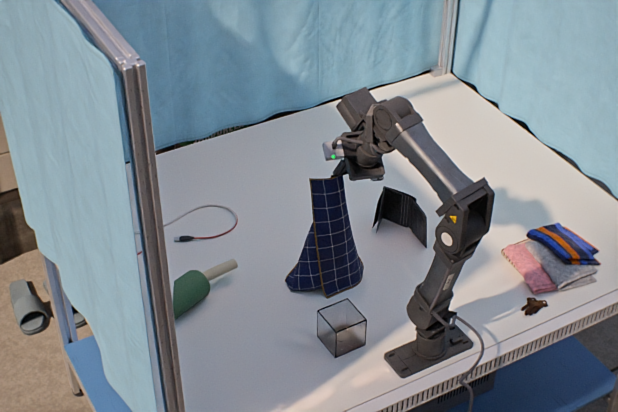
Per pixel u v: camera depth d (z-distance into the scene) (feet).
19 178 7.565
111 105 4.373
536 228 7.890
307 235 7.183
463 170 8.509
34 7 5.245
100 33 4.379
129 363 5.821
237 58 8.595
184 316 7.084
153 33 8.031
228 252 7.642
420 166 5.896
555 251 7.377
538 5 8.393
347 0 8.840
